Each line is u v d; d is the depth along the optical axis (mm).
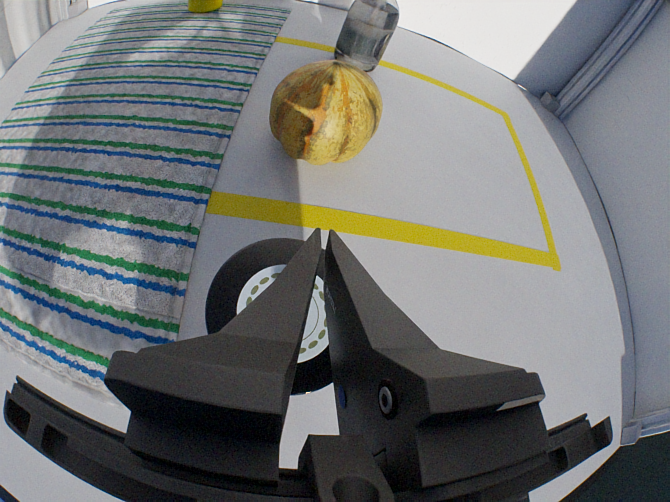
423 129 333
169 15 321
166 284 184
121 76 246
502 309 259
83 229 176
